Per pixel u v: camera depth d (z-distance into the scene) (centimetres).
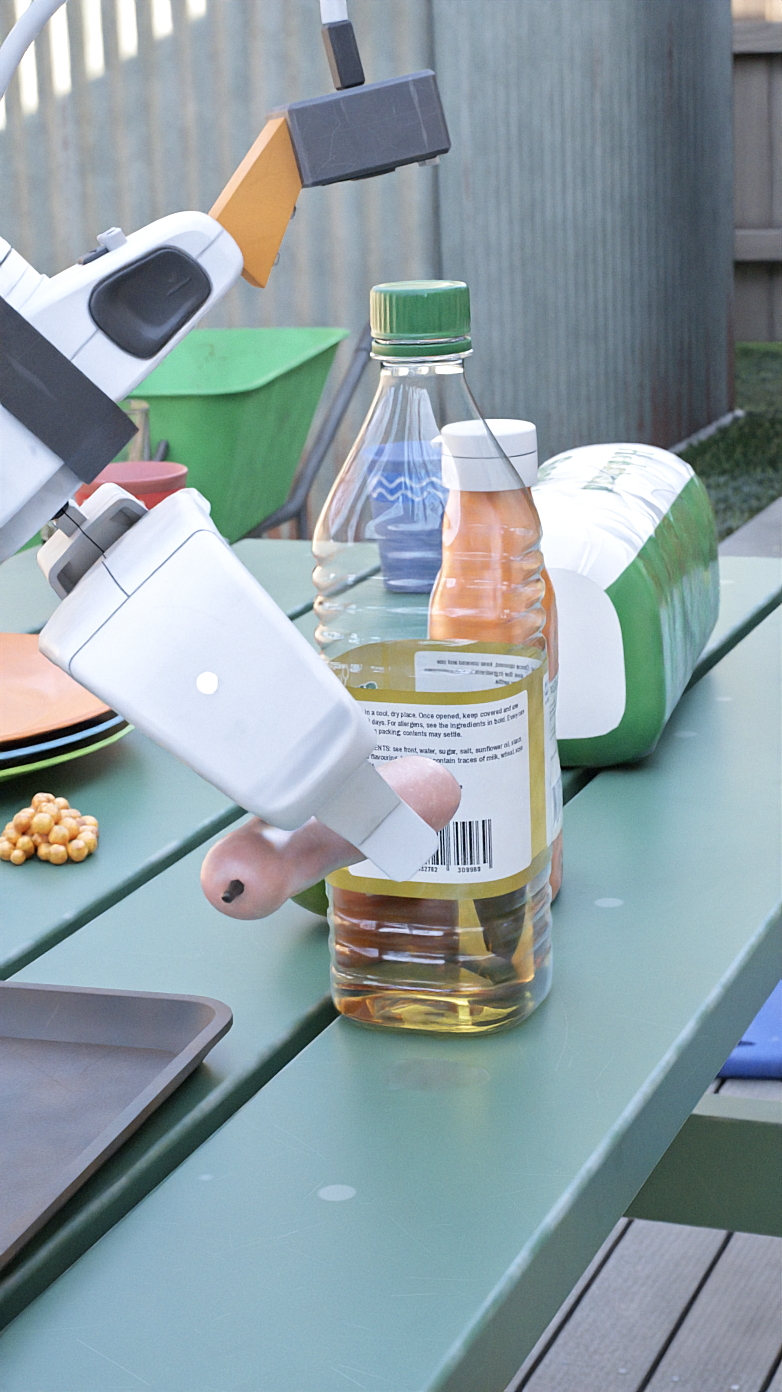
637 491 144.2
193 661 66.7
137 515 79.0
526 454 111.1
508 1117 93.4
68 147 543.3
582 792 132.0
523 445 110.8
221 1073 98.3
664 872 119.3
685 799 130.2
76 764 140.5
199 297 71.5
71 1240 86.1
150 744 143.9
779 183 861.4
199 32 527.2
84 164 543.5
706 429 719.2
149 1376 76.4
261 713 67.0
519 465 110.9
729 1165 174.8
